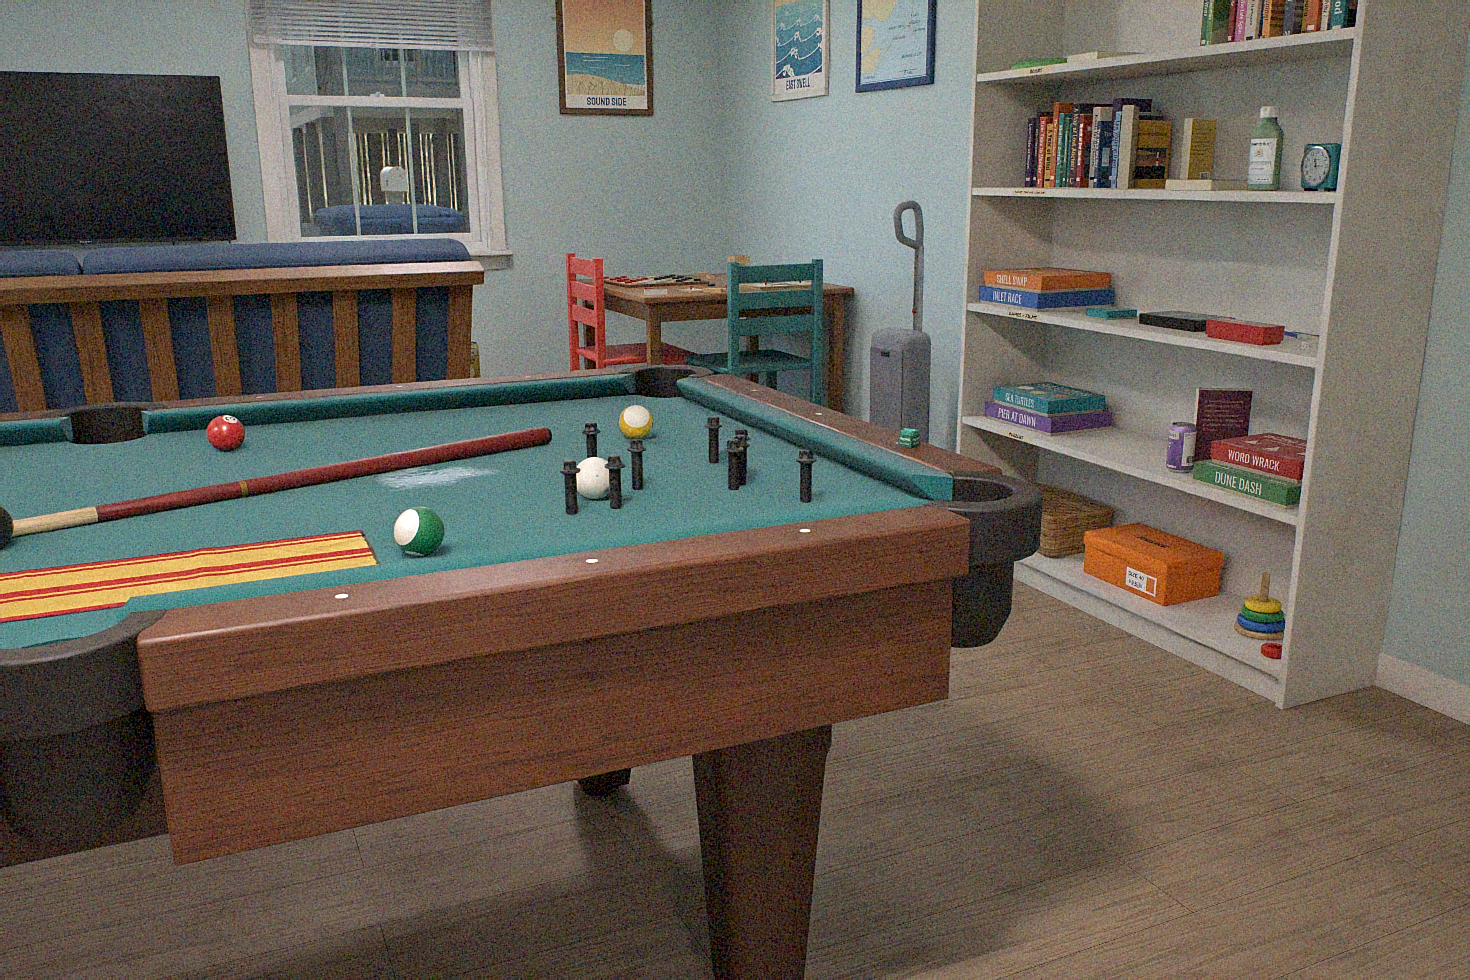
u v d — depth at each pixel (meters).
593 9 5.438
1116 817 2.251
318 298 2.971
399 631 1.114
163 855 2.137
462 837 2.194
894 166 4.469
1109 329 3.074
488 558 1.239
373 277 2.932
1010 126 3.541
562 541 1.292
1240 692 2.790
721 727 1.319
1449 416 2.591
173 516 1.539
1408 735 2.571
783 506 1.572
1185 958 1.844
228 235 4.944
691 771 2.435
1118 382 3.502
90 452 1.902
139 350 2.868
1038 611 3.315
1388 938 1.887
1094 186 3.248
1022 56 3.504
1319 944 1.874
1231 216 3.059
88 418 2.051
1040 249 3.689
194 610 1.090
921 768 2.442
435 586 1.151
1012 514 1.414
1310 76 2.801
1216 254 3.117
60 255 2.753
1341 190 2.412
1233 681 2.845
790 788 1.592
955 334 4.234
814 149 5.005
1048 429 3.409
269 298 2.921
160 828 1.264
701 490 1.654
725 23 5.645
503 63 5.338
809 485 1.586
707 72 5.745
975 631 1.479
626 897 2.010
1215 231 3.112
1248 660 2.775
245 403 2.099
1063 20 3.535
